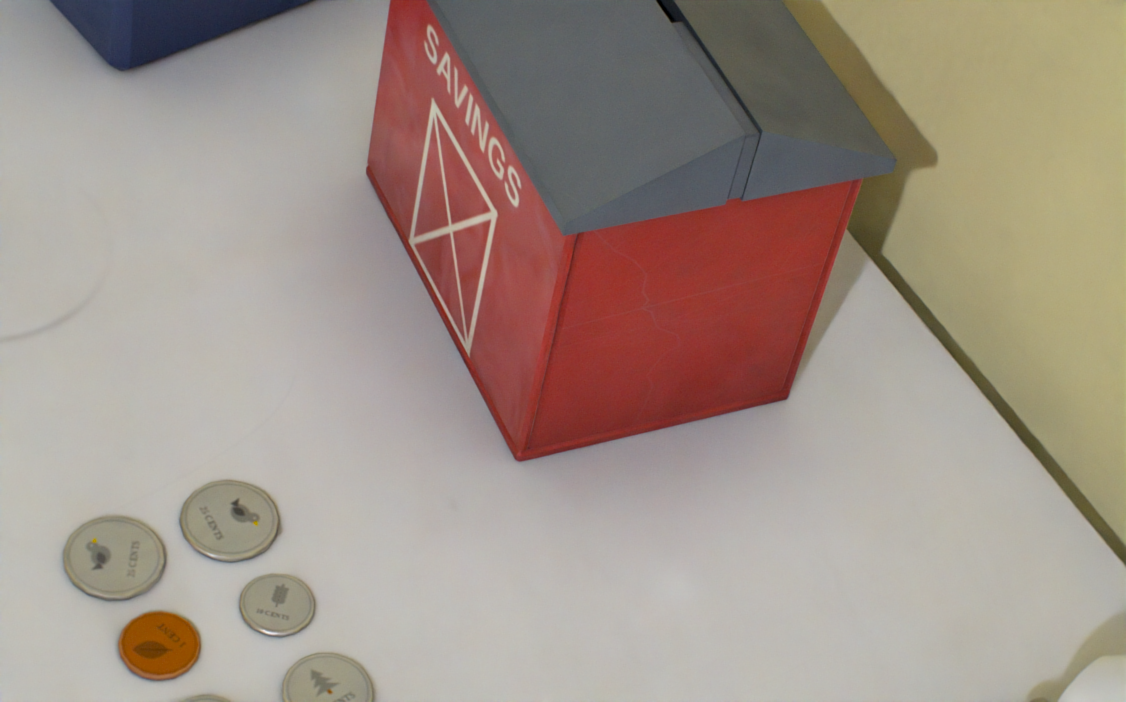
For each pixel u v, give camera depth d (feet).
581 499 1.939
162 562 1.816
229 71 2.227
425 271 2.062
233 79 2.220
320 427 1.945
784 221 1.863
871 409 2.065
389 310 2.049
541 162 1.767
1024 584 1.956
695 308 1.898
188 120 2.171
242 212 2.100
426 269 2.059
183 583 1.813
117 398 1.929
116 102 2.171
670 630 1.862
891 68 2.211
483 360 1.975
